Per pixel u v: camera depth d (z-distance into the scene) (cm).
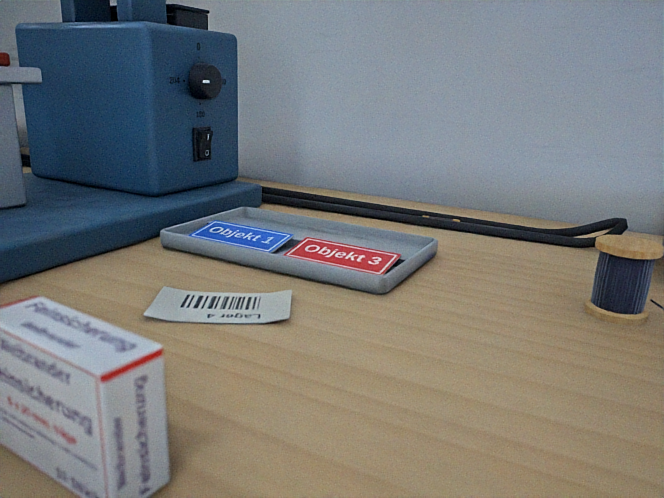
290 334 26.5
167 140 43.6
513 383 23.0
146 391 15.0
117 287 31.4
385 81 57.3
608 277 29.3
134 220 38.7
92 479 15.1
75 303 29.0
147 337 25.6
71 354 14.5
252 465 17.5
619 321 29.2
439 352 25.4
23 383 16.0
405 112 57.1
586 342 27.0
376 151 59.7
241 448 18.3
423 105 56.1
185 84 44.2
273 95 63.9
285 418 20.0
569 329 28.4
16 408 16.6
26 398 16.1
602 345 26.7
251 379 22.4
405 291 32.6
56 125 46.7
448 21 53.0
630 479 17.6
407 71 56.0
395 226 47.3
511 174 53.7
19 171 38.7
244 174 68.5
